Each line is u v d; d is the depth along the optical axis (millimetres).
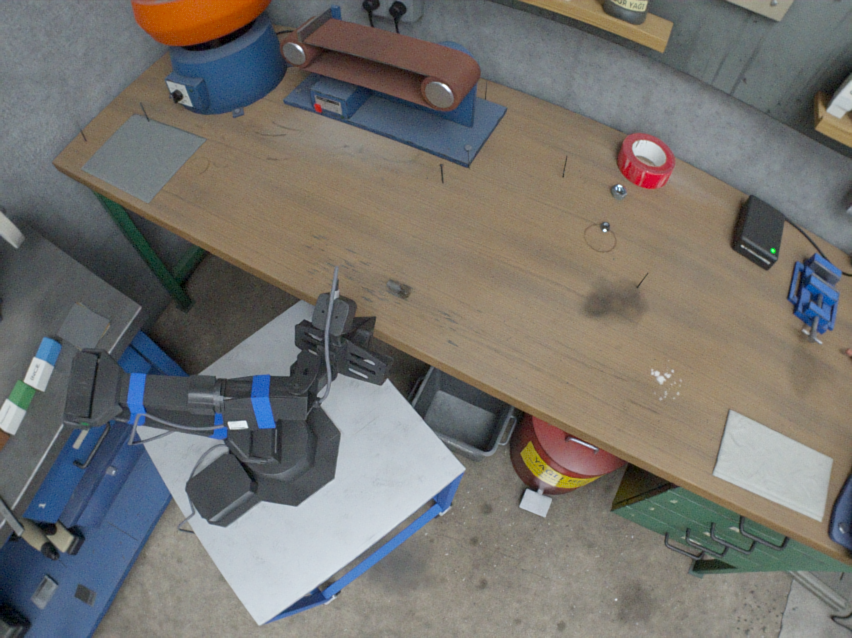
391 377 1784
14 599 1233
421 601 1461
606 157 1064
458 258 949
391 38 931
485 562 1512
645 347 868
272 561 833
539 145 1076
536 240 966
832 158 828
